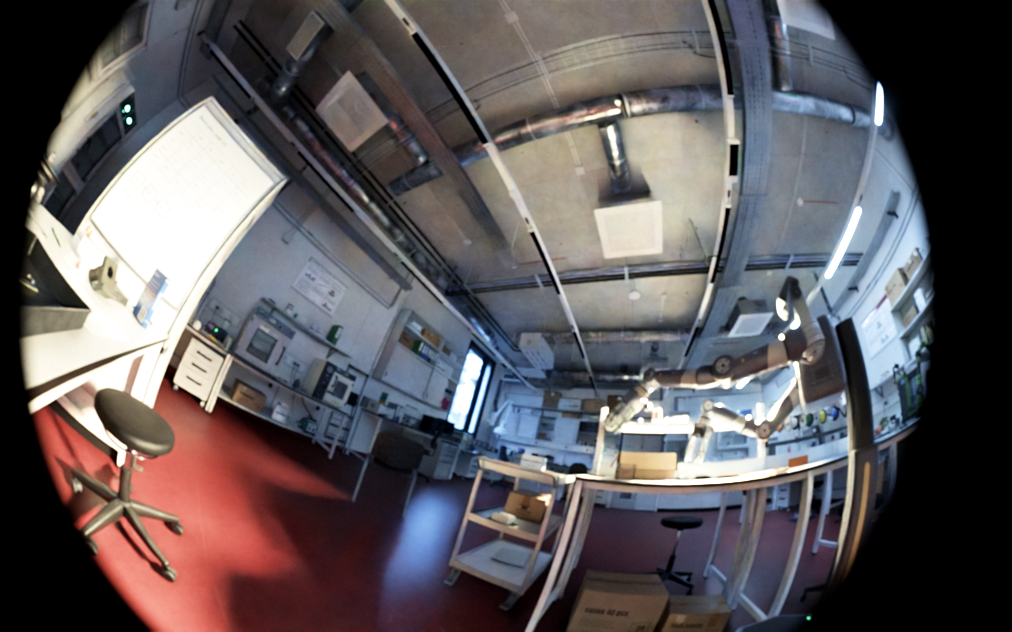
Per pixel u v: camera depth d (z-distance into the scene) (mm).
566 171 2614
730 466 824
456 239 4145
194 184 651
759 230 1968
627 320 4627
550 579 656
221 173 771
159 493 311
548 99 1965
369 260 4485
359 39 1269
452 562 1018
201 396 1588
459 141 2648
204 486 650
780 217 1631
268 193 1038
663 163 2056
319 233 3623
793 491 1193
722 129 1393
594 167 2447
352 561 856
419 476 4220
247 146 874
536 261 4050
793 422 660
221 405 2107
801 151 869
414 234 4032
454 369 6332
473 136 2553
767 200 1616
